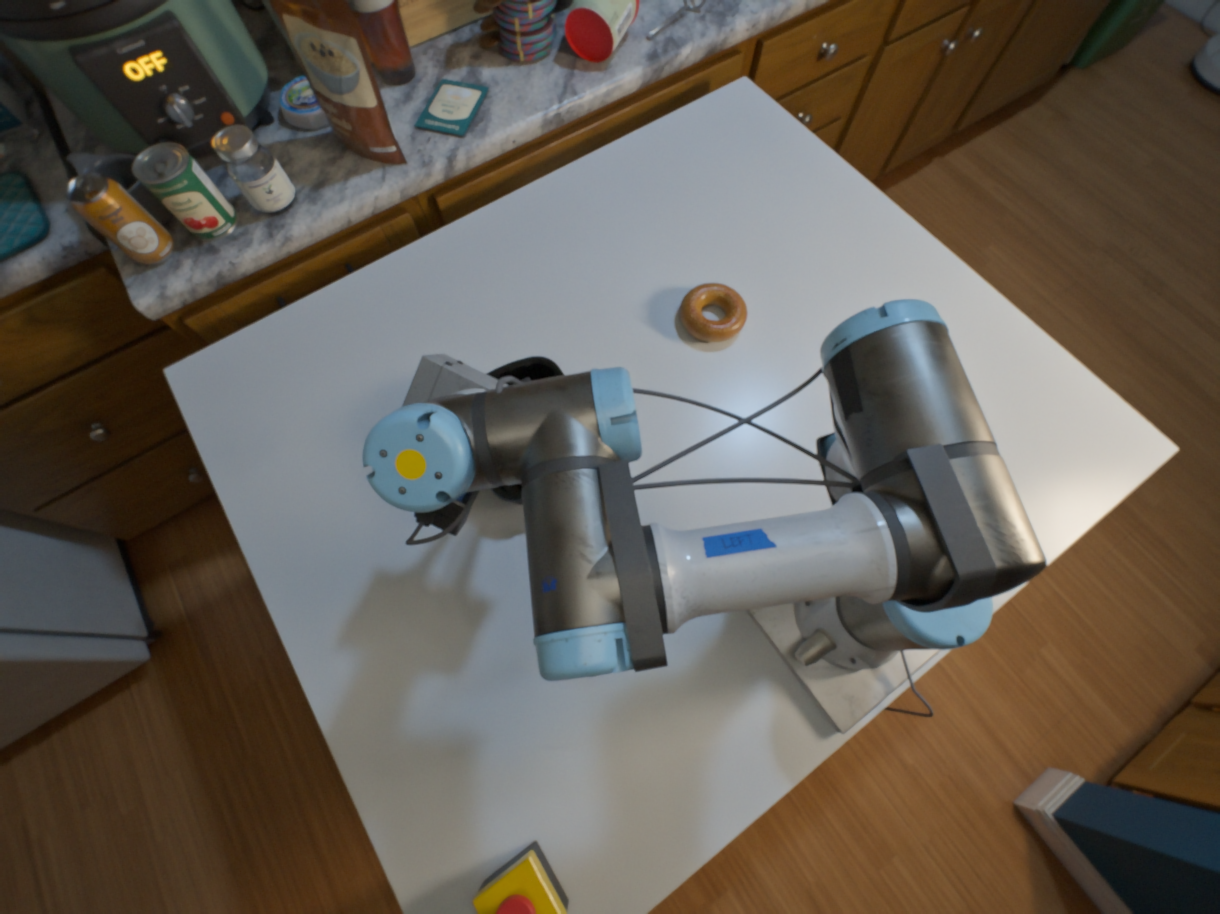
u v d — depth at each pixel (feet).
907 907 4.115
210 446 2.472
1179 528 5.174
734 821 1.925
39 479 3.722
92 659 3.999
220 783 4.452
